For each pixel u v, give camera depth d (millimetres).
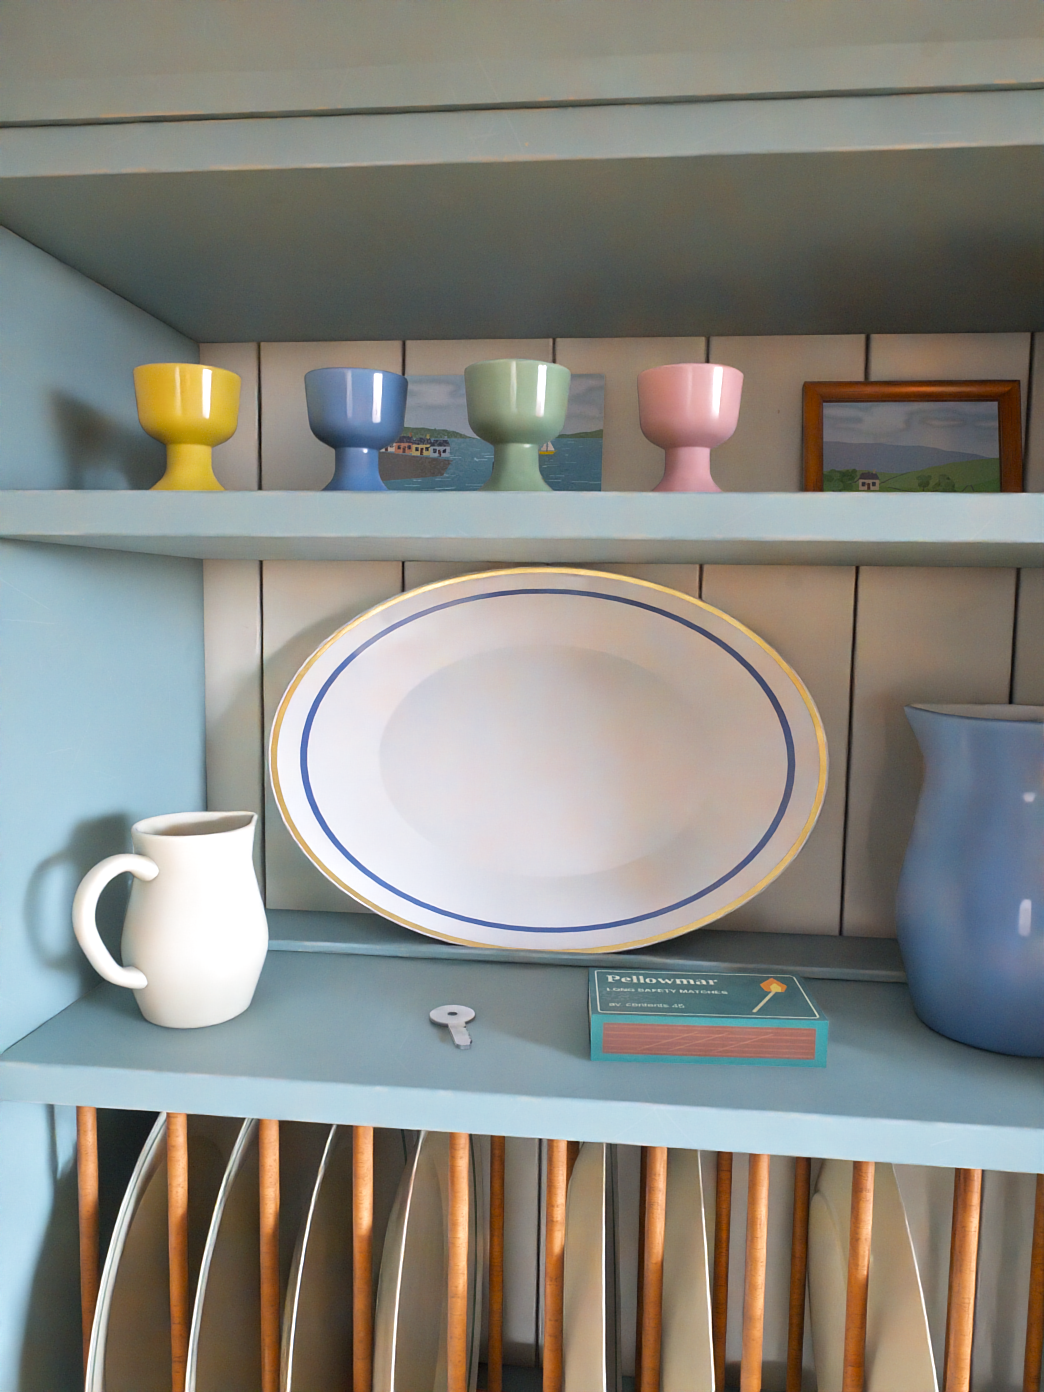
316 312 608
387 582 688
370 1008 544
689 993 511
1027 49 364
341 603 693
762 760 639
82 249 503
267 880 717
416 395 669
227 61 391
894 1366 467
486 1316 731
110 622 577
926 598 651
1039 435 635
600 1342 460
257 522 438
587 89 385
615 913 631
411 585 686
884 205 434
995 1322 691
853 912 675
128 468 593
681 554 538
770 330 633
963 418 629
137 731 612
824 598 658
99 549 563
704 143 387
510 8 368
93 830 564
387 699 677
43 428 507
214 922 506
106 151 412
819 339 643
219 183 421
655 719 660
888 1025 532
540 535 426
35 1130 516
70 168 414
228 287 561
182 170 410
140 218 461
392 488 662
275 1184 504
